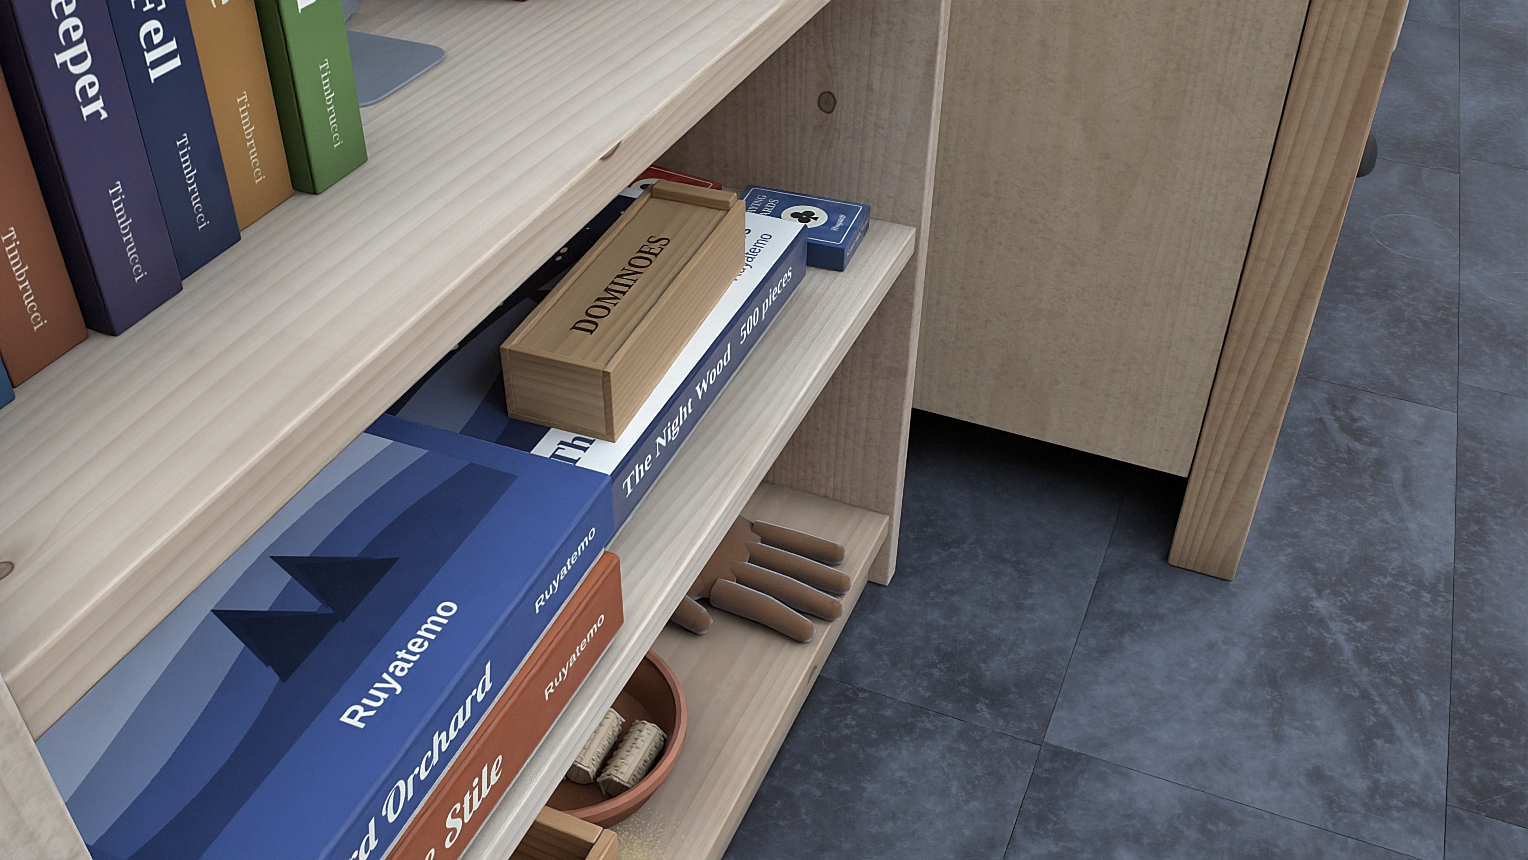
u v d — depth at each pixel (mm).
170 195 412
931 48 896
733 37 590
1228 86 962
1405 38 2253
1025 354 1160
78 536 332
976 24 1012
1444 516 1280
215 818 453
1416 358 1491
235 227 443
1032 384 1174
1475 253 1679
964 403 1215
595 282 740
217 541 351
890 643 1146
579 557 586
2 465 354
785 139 981
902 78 917
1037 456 1347
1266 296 1039
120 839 445
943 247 1133
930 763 1046
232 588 540
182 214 419
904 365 1053
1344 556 1235
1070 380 1157
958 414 1225
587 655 615
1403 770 1040
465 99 537
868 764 1045
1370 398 1430
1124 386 1138
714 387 784
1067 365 1149
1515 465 1342
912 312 1022
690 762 939
